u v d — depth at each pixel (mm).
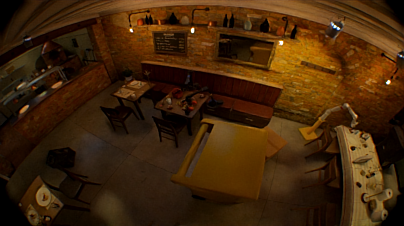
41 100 2254
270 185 2065
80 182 1520
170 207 1775
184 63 3173
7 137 2171
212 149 1262
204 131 1468
